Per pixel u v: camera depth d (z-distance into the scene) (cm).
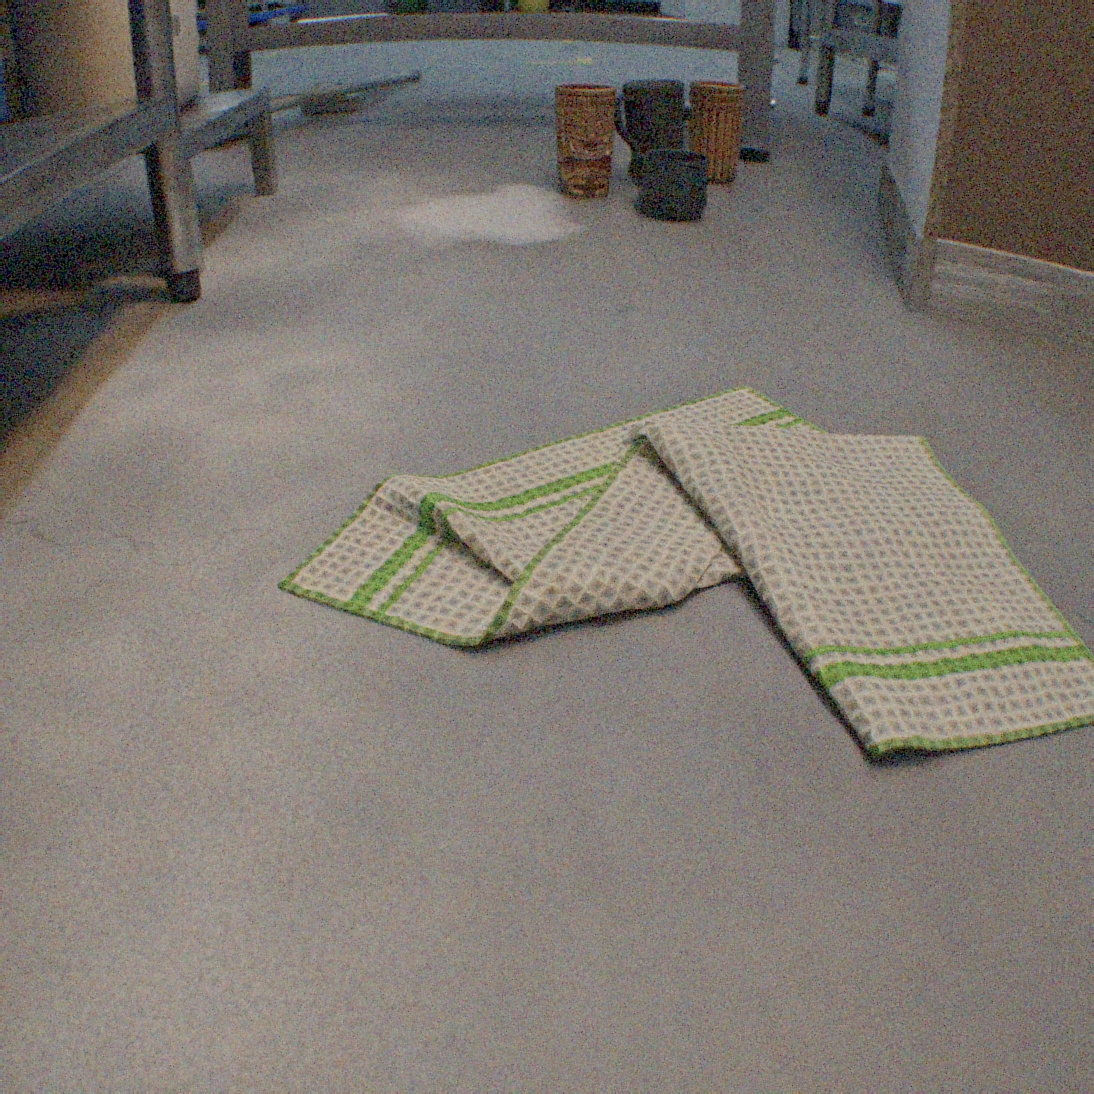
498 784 38.3
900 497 54.0
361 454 60.7
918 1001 29.2
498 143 147.2
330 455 60.6
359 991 30.4
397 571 49.8
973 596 46.8
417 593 48.3
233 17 152.4
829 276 91.4
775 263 94.2
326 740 40.3
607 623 46.7
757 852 35.2
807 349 75.1
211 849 35.2
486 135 153.8
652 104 111.0
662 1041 28.7
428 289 86.4
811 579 47.3
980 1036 27.6
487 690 42.9
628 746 40.0
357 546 51.7
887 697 40.0
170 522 54.4
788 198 118.9
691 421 63.6
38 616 47.1
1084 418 66.7
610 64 261.1
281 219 110.1
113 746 39.6
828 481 54.4
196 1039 28.4
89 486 58.1
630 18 134.2
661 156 107.9
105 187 137.4
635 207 111.7
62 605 47.9
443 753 39.7
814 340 76.8
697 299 84.3
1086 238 74.3
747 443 56.6
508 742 40.2
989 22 65.6
